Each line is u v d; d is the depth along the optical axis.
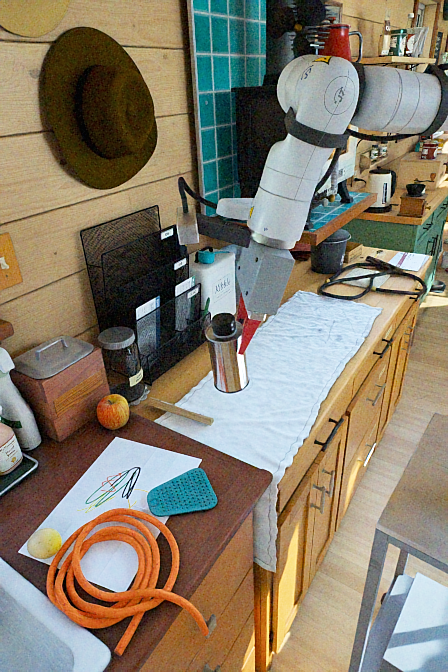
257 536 1.010
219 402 1.133
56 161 1.017
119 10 1.061
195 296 1.353
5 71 0.877
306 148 0.512
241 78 1.474
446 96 0.536
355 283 1.752
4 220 0.947
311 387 1.169
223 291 1.473
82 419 1.021
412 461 0.974
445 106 0.540
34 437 0.954
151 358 1.191
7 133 0.909
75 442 0.978
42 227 1.027
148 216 1.290
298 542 1.251
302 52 1.161
